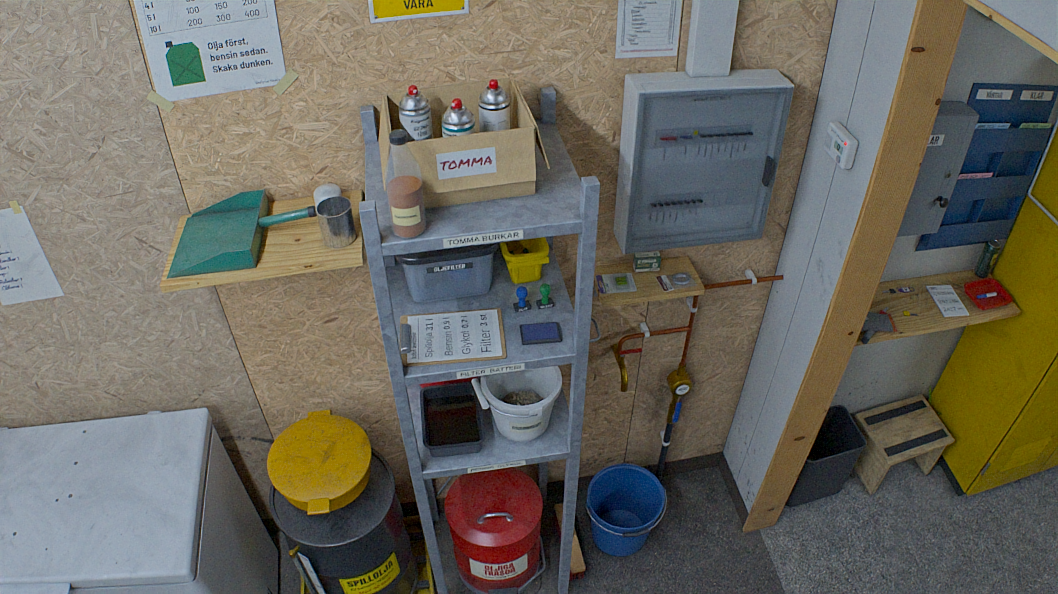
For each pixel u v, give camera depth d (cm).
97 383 198.1
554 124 166.7
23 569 156.7
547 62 160.0
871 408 281.7
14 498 172.5
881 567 247.6
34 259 165.6
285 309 193.5
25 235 160.4
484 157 135.8
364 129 159.3
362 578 209.3
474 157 135.4
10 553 159.7
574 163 179.6
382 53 151.4
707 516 268.6
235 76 147.5
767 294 223.7
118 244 169.0
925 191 194.7
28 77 135.1
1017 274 223.4
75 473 180.1
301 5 140.5
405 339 164.8
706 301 220.6
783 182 194.8
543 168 152.6
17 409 198.8
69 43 133.0
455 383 197.2
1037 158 200.9
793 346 211.5
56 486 176.5
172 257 155.1
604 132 175.0
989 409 244.9
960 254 229.1
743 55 166.4
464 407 195.7
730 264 212.1
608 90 167.4
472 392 198.4
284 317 195.2
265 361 204.7
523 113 142.7
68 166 151.7
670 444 268.3
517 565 230.8
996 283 226.3
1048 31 97.7
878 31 146.0
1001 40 172.7
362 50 150.1
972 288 226.8
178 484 179.4
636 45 160.4
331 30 145.6
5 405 196.7
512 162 137.5
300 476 188.8
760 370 237.0
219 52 142.9
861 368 261.0
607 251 200.4
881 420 269.5
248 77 148.3
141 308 183.5
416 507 266.8
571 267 202.0
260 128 157.3
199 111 151.1
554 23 153.9
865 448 271.7
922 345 259.9
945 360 270.7
